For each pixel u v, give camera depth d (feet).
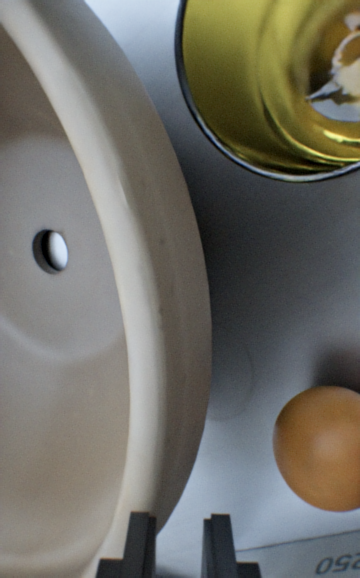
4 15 0.462
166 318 0.488
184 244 0.519
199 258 0.542
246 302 0.899
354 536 0.891
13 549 0.841
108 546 0.561
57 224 1.002
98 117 0.455
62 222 0.995
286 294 0.863
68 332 1.051
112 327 0.997
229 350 0.935
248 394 0.938
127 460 0.522
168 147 0.530
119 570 0.463
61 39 0.461
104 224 0.466
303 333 0.866
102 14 0.894
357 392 0.848
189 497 1.054
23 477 0.951
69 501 0.848
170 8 0.839
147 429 0.499
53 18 0.470
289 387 0.899
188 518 1.068
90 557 0.698
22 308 1.092
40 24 0.453
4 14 0.461
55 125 0.915
